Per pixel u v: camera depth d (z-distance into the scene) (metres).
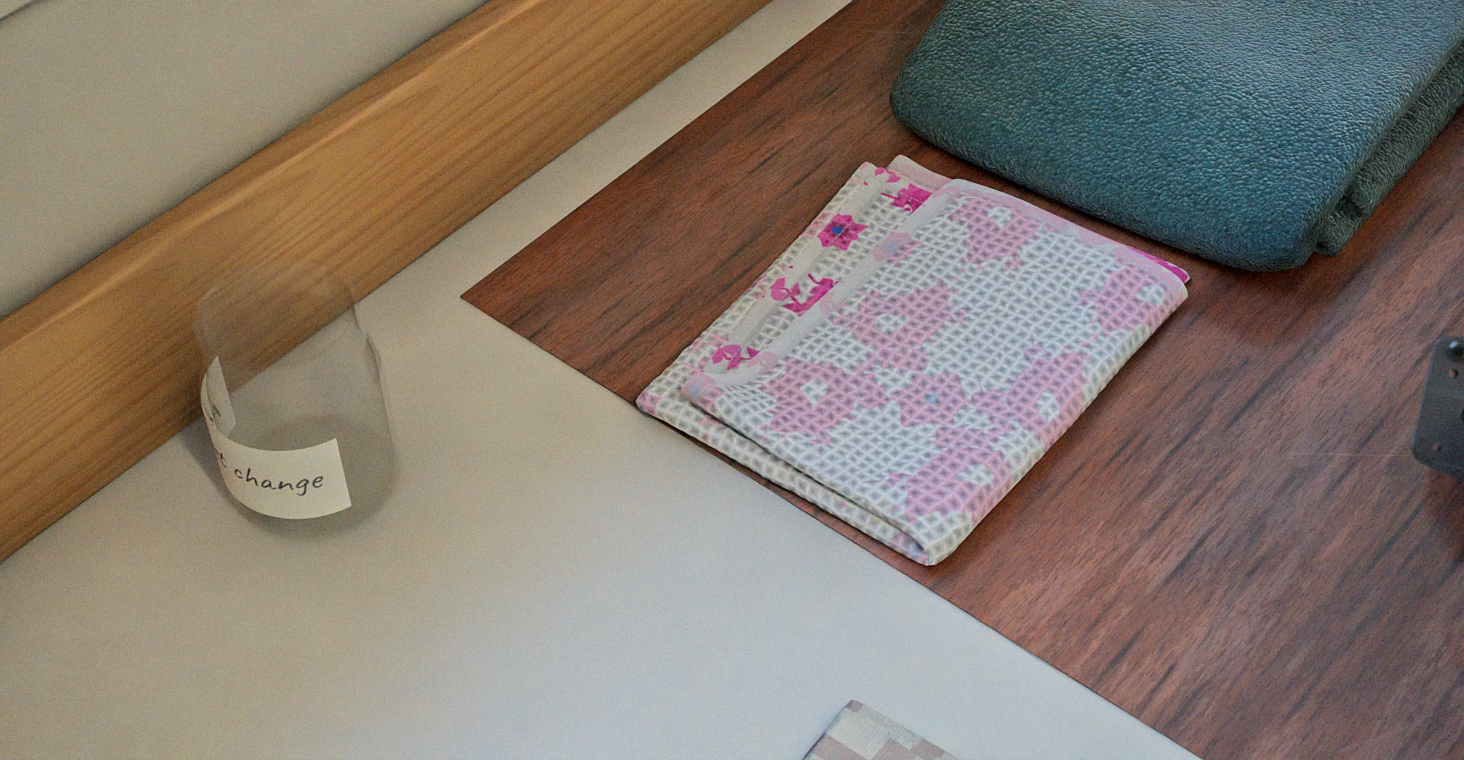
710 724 0.785
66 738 0.785
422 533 0.854
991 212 0.961
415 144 0.929
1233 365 0.912
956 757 0.772
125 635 0.819
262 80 0.863
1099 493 0.861
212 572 0.841
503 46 0.945
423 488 0.871
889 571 0.836
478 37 0.930
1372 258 0.960
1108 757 0.771
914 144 1.024
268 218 0.874
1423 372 0.907
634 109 1.049
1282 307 0.938
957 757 0.772
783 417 0.867
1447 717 0.780
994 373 0.887
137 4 0.790
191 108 0.838
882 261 0.944
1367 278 0.950
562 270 0.963
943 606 0.823
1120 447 0.879
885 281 0.933
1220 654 0.802
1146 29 0.990
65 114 0.787
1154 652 0.803
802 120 1.038
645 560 0.842
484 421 0.898
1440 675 0.793
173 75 0.822
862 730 0.771
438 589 0.833
